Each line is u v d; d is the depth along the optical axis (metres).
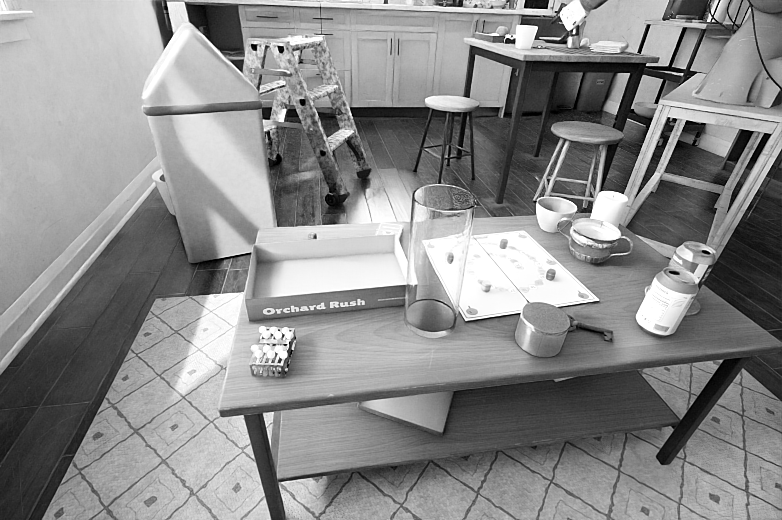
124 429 1.004
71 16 1.618
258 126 1.451
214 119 1.378
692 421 0.875
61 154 1.503
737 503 0.905
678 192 2.466
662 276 0.698
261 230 1.016
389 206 2.155
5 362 1.161
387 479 0.922
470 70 2.532
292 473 0.778
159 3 2.557
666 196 2.406
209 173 1.462
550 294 0.827
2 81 1.243
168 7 2.502
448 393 0.947
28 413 1.039
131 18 2.150
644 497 0.909
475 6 3.350
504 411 0.914
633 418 0.910
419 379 0.634
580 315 0.779
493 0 3.533
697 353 0.705
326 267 0.882
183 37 1.231
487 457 0.976
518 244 0.995
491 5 3.510
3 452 0.950
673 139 2.245
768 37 1.306
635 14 3.890
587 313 0.785
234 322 1.345
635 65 1.934
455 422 0.885
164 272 1.579
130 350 1.225
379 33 3.348
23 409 1.048
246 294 0.723
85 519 0.832
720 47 3.094
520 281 0.862
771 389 1.191
